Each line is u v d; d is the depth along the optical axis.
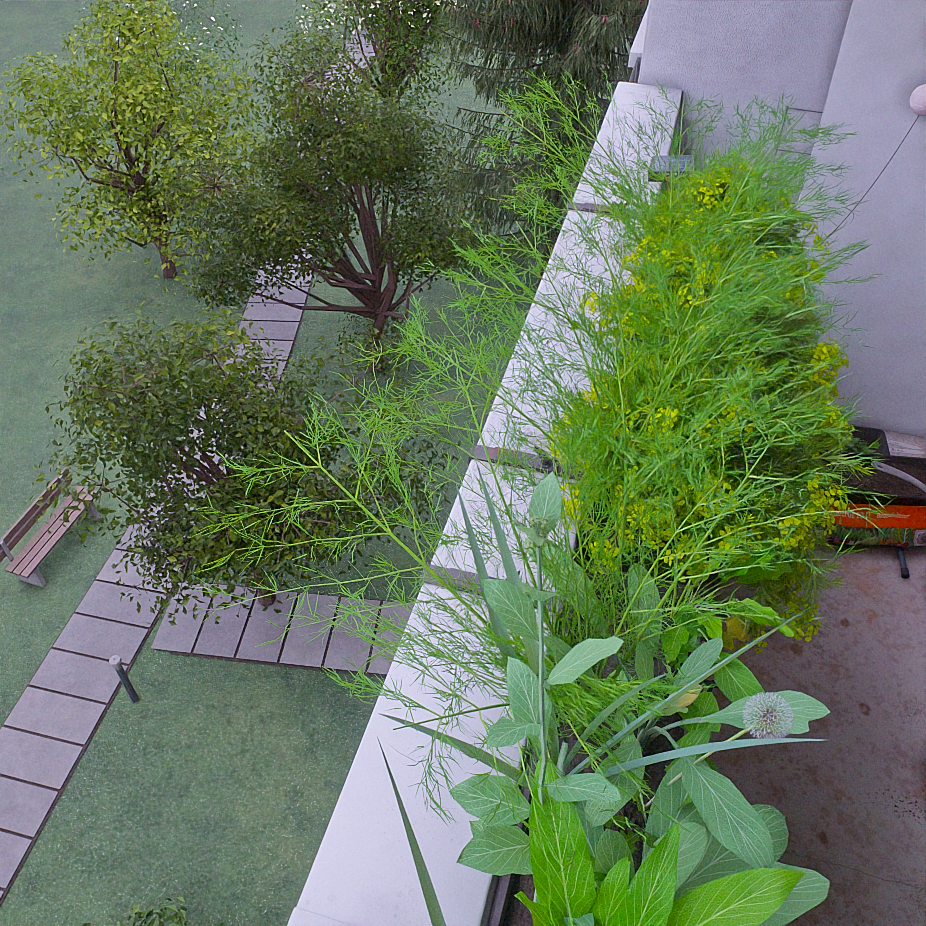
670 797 0.869
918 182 2.261
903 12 2.030
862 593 2.274
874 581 2.303
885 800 1.862
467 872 0.851
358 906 0.826
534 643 0.712
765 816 0.872
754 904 0.666
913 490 2.368
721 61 2.259
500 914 0.836
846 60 2.131
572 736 0.999
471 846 0.698
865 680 2.082
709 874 0.834
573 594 0.907
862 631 2.186
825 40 2.152
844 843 1.794
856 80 2.153
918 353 2.554
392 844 0.871
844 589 2.283
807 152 2.358
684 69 2.300
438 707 0.984
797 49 2.186
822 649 2.147
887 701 2.040
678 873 0.793
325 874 0.848
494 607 0.557
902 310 2.487
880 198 2.314
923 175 2.246
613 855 0.799
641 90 2.322
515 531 0.880
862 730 1.985
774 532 1.137
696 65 2.284
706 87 2.316
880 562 2.350
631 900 0.677
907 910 1.693
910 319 2.497
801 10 2.120
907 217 2.324
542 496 0.512
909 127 2.185
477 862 0.690
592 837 0.861
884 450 2.615
